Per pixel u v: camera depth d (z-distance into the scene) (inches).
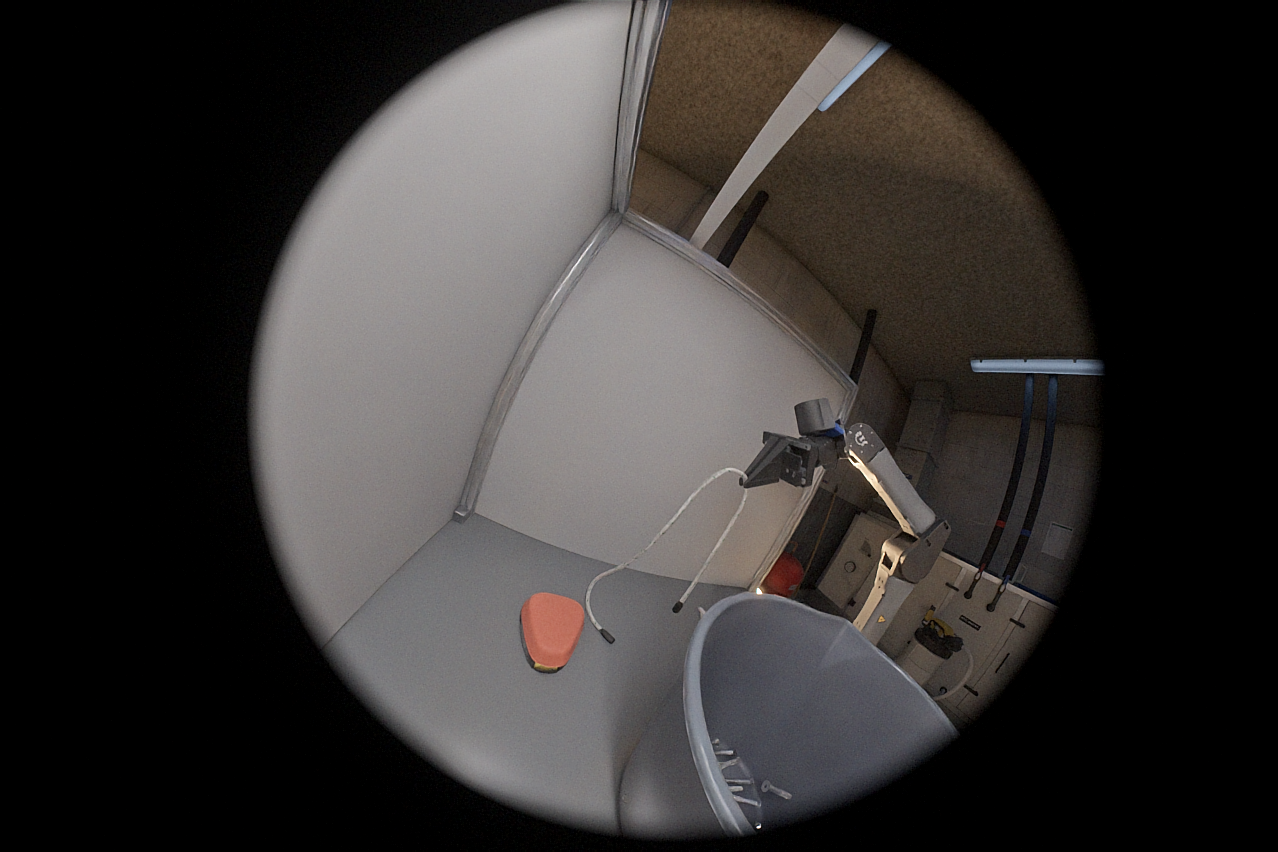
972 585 30.13
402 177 2.48
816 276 65.66
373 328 4.07
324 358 2.76
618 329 19.00
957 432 70.61
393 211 2.86
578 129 6.55
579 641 11.33
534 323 15.96
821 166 32.56
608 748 5.45
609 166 11.13
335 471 3.76
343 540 4.11
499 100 2.96
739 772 5.14
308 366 2.34
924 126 14.07
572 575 17.06
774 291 62.25
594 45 3.14
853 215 39.34
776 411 24.51
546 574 15.60
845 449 14.07
